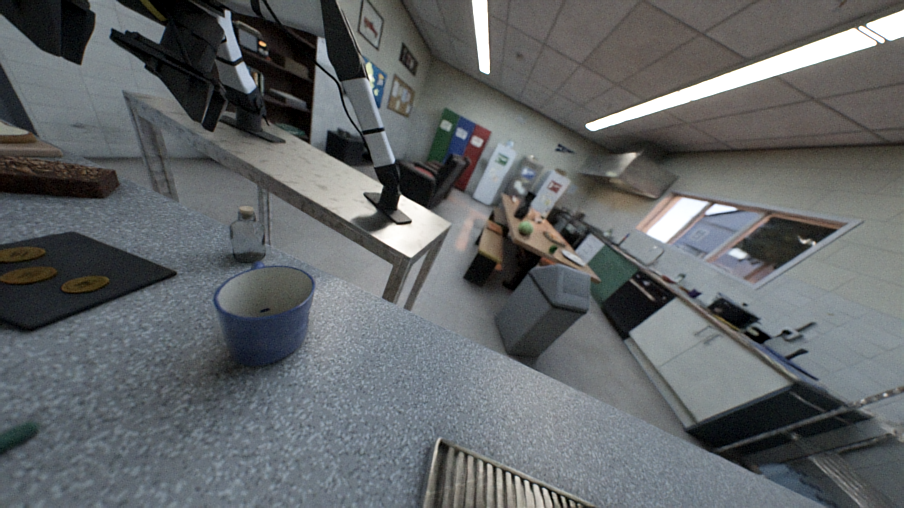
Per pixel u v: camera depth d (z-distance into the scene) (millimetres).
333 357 271
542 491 232
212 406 194
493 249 2089
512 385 353
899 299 1420
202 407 191
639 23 1805
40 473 139
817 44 1299
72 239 250
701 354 1803
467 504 198
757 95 1905
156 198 358
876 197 1677
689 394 1759
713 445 1694
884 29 1106
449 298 1806
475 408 295
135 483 149
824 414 1261
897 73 1297
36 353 177
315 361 259
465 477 226
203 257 308
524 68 3538
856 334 1501
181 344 220
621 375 1950
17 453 141
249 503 162
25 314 187
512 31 2757
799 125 1985
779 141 2298
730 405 1532
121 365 191
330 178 656
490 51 3559
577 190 5983
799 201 2061
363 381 263
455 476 213
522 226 1849
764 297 1986
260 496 166
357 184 711
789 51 1412
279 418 206
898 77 1313
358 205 584
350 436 217
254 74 1835
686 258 2779
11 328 182
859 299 1550
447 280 2020
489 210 5614
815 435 1473
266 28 1955
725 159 2894
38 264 218
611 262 3233
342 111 3304
